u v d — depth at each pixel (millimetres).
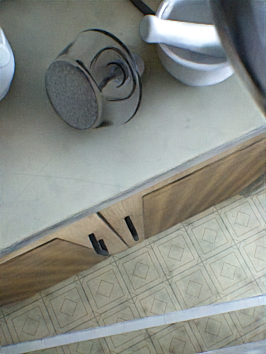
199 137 307
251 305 890
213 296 1090
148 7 333
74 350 1045
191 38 269
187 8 308
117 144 304
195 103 316
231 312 1079
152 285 1096
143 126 309
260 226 1149
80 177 296
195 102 316
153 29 246
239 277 1106
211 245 1130
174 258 1118
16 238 283
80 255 610
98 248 457
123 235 660
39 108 312
